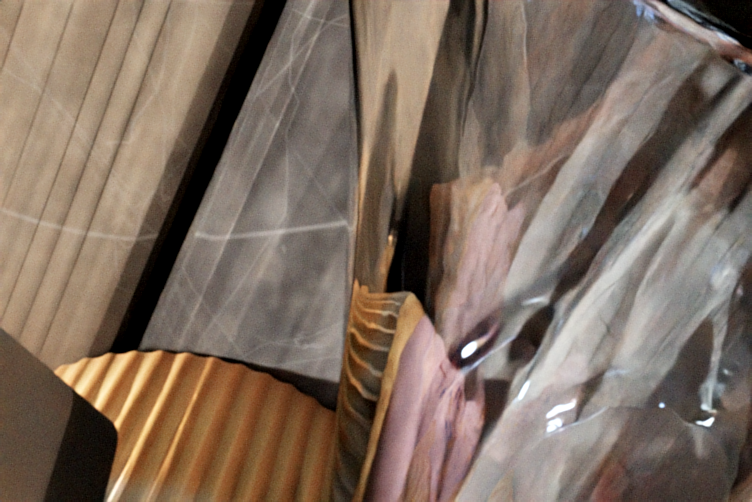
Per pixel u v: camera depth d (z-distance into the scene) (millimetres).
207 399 205
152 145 194
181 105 191
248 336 210
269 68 189
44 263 205
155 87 190
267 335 209
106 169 197
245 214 199
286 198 198
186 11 184
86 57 188
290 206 198
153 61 188
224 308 207
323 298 205
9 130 195
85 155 196
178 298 208
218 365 210
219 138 388
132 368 209
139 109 192
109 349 213
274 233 200
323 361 211
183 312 208
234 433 202
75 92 191
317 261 202
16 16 186
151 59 188
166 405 202
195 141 195
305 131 192
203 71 188
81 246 203
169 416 201
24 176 198
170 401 203
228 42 187
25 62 189
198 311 208
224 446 200
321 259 202
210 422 202
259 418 206
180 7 184
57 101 192
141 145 194
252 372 212
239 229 201
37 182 198
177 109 191
